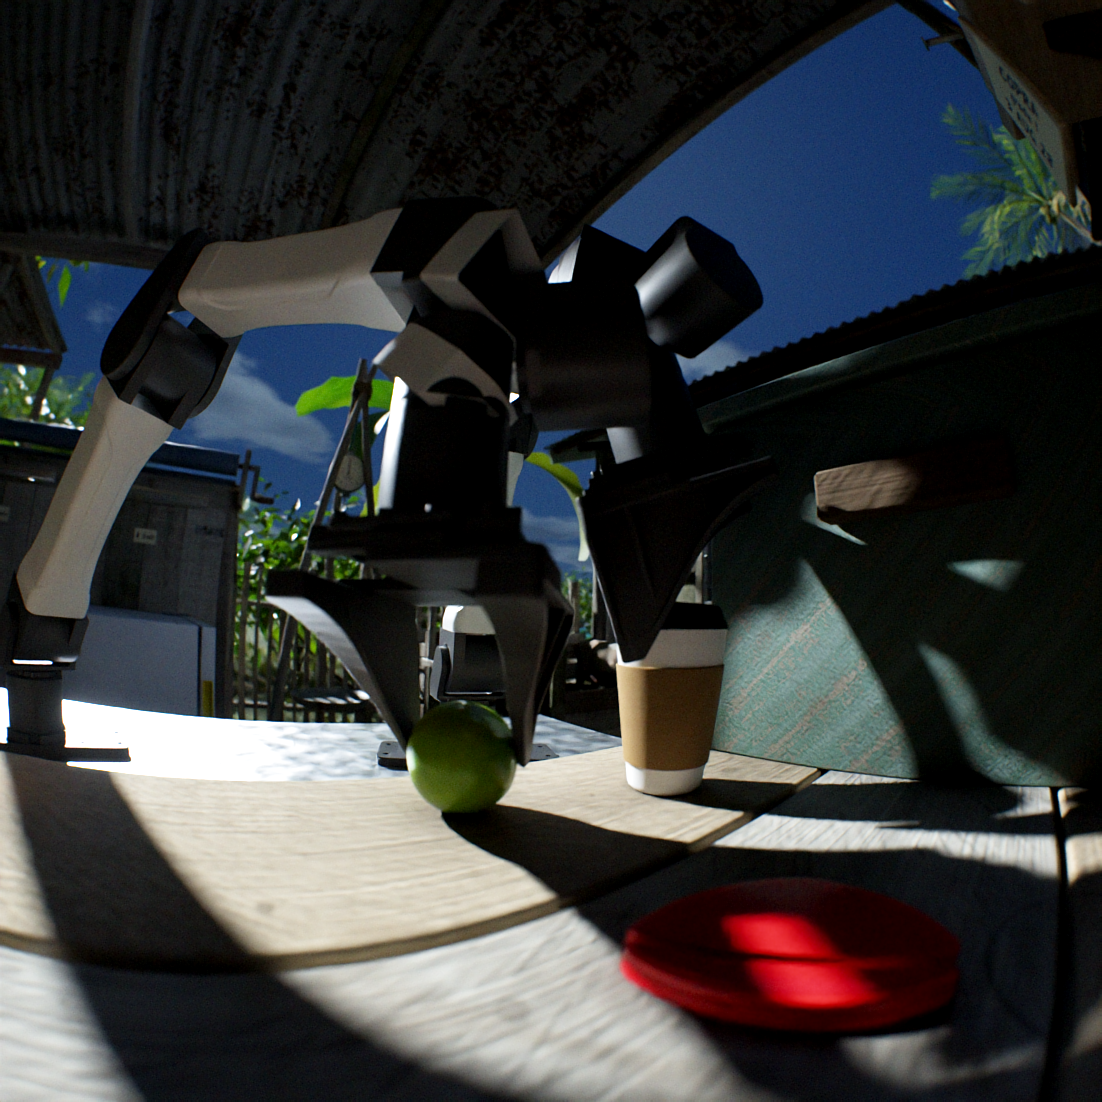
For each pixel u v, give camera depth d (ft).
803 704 0.885
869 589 0.805
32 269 3.212
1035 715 0.484
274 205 4.127
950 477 0.628
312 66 2.523
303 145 3.400
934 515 0.705
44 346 4.786
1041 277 3.431
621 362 0.607
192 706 2.992
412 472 0.583
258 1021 0.169
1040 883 0.230
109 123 2.078
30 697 0.705
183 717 1.491
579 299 0.663
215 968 0.214
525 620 0.507
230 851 0.397
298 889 0.365
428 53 2.670
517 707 0.613
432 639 5.963
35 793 0.307
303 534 12.894
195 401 0.930
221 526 4.902
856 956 0.222
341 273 0.693
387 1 2.034
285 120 3.020
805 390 0.957
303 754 1.407
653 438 0.826
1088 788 0.356
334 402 12.470
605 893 0.461
